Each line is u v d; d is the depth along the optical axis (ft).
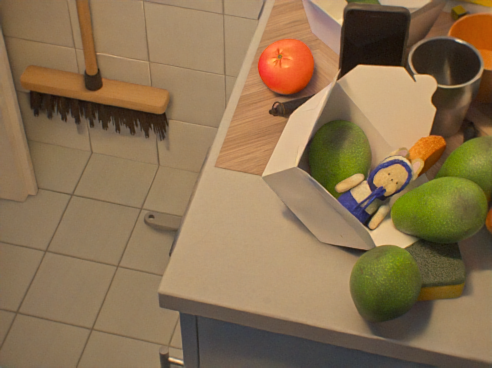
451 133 3.980
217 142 3.995
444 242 3.451
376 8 3.722
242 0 6.413
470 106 4.106
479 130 4.027
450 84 4.027
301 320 3.497
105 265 7.199
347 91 3.619
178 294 3.563
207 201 3.815
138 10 6.682
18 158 7.250
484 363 3.409
